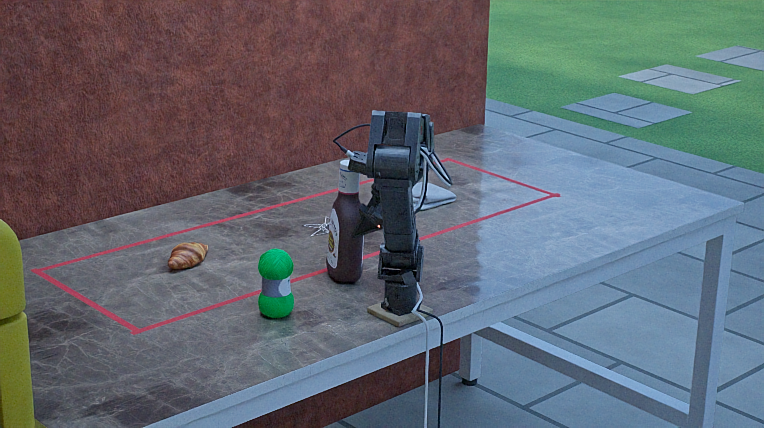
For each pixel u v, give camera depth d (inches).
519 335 148.89
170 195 124.22
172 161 123.35
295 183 128.07
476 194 125.75
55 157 114.87
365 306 101.18
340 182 103.83
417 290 99.82
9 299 62.33
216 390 88.15
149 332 96.39
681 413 132.98
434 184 128.34
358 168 101.79
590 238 115.30
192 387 88.50
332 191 126.00
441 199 122.41
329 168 132.54
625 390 137.86
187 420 85.73
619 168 133.74
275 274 97.43
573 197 125.31
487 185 128.26
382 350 97.02
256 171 130.50
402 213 93.70
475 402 152.56
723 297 127.38
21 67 110.46
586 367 141.68
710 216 121.24
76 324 97.52
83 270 107.11
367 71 137.00
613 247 113.37
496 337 150.63
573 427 147.44
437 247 112.83
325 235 115.14
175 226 116.72
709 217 121.18
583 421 148.75
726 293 127.55
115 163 119.17
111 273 106.60
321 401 145.42
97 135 117.13
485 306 103.00
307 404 144.06
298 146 133.34
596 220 119.53
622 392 138.23
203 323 97.94
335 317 99.23
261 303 98.61
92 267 107.72
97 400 86.66
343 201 103.91
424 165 100.06
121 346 94.18
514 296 105.10
